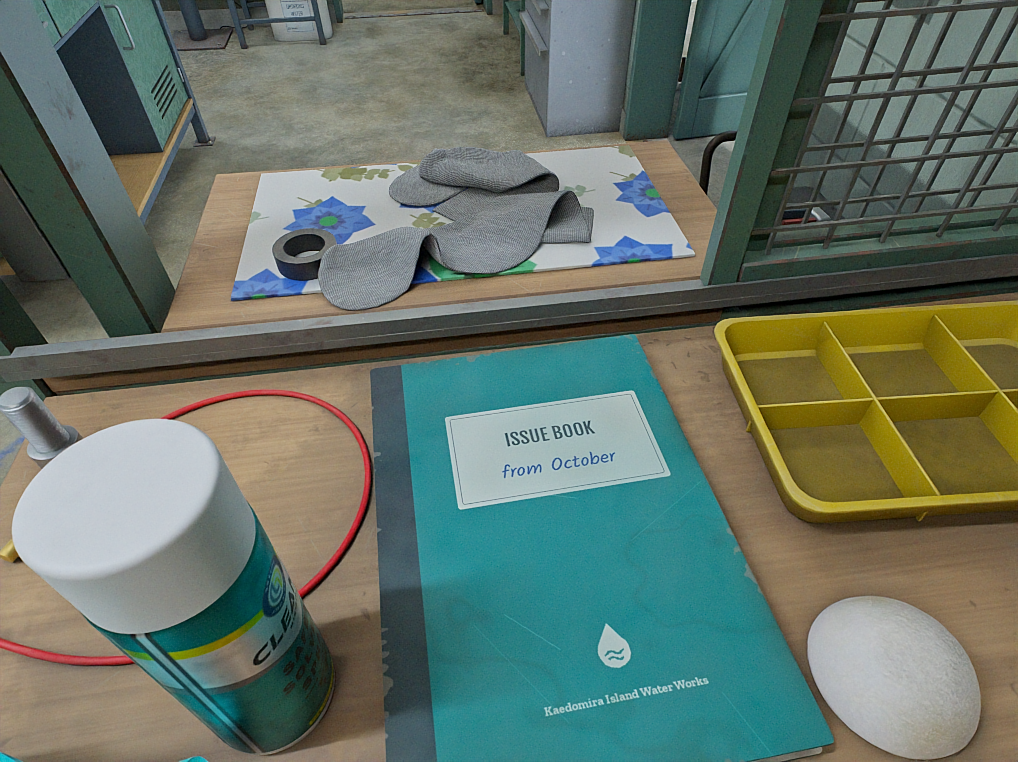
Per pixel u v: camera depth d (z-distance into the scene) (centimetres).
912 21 113.6
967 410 45.5
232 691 25.7
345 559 39.1
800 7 38.0
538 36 268.4
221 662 24.0
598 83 265.9
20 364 47.3
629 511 39.2
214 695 25.5
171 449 21.4
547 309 51.0
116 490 20.3
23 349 49.5
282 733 30.3
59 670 34.8
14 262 49.3
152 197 215.2
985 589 37.5
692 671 32.6
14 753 32.1
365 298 56.1
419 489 40.4
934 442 44.5
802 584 37.7
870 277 53.8
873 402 43.9
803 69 43.4
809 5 38.0
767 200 50.5
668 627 34.1
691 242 62.6
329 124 290.0
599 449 42.5
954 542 39.6
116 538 19.1
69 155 45.7
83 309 198.8
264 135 282.5
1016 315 50.5
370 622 36.3
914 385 48.3
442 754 30.1
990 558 38.8
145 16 230.2
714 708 31.3
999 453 43.8
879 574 38.1
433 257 59.1
